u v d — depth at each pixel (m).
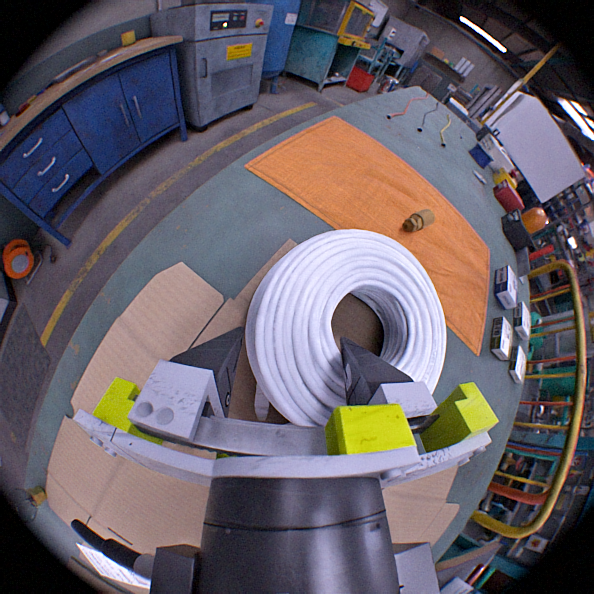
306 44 1.334
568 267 0.349
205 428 0.050
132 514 0.081
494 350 0.235
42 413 0.080
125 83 0.464
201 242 0.180
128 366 0.132
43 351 0.587
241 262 0.185
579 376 0.193
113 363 0.128
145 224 0.984
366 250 0.147
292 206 0.215
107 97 0.443
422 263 0.241
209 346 0.097
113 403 0.050
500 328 0.240
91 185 0.748
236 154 1.272
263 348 0.114
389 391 0.070
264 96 1.614
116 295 0.146
